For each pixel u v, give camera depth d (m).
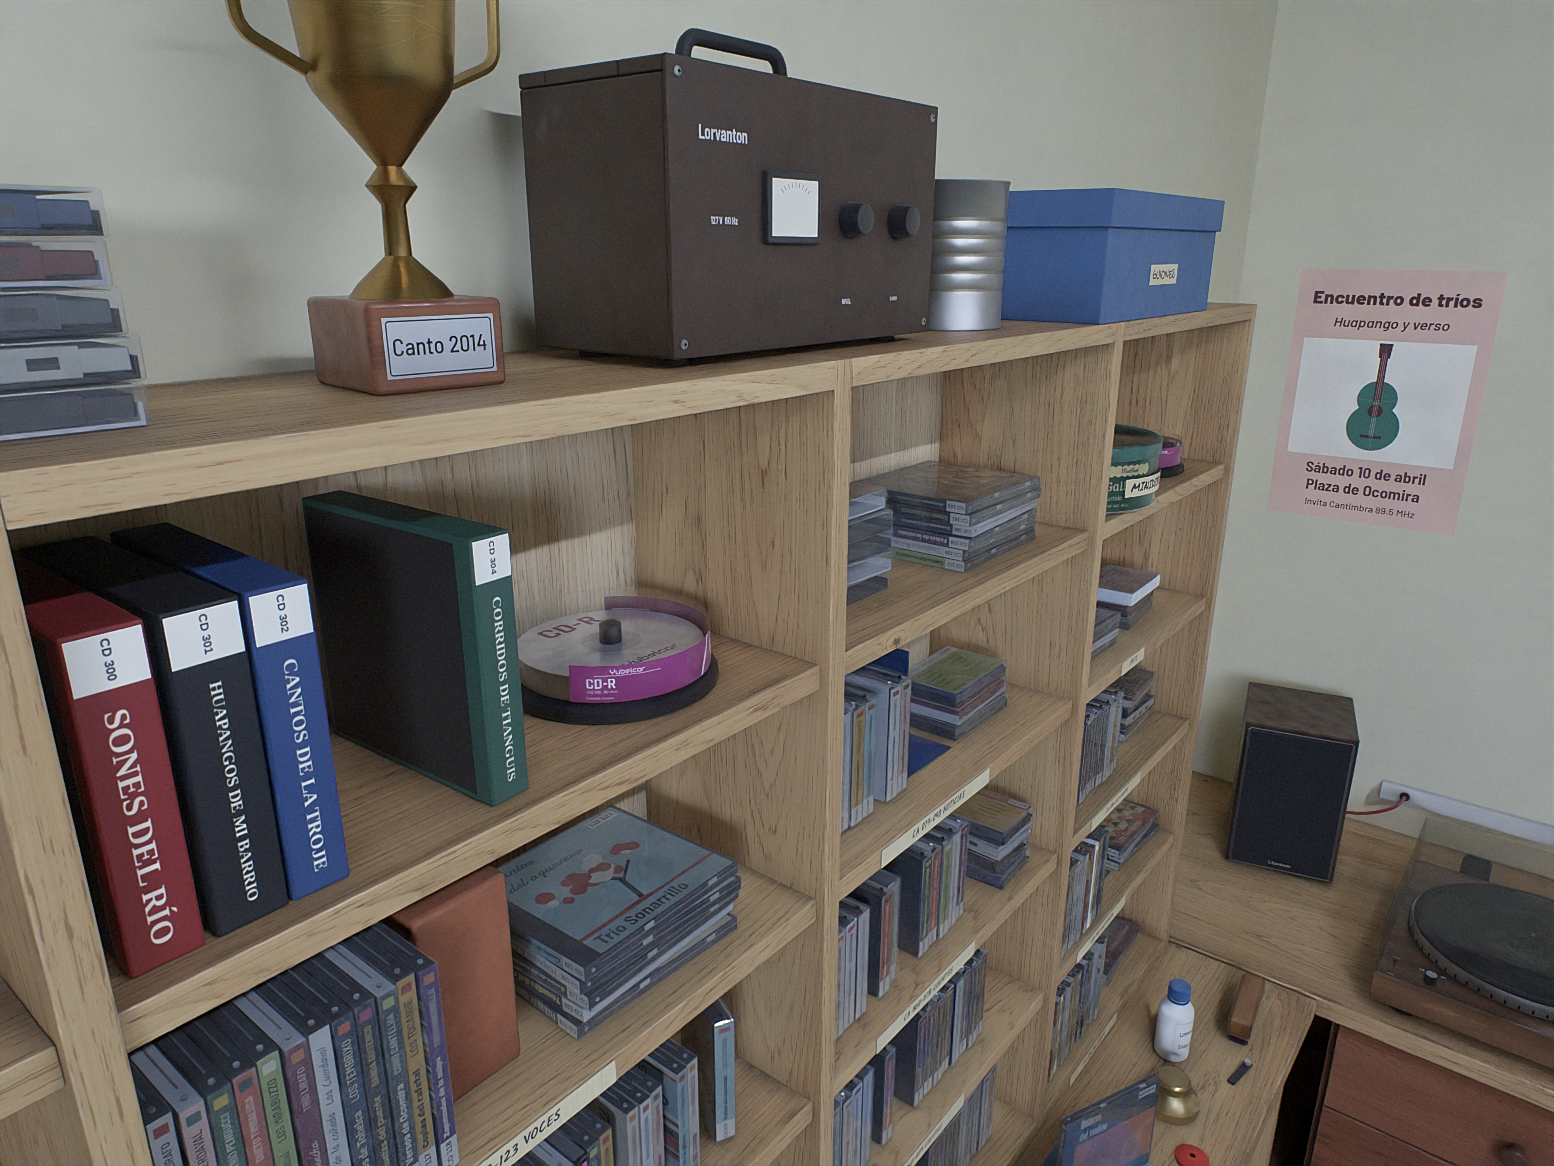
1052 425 1.033
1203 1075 1.351
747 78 0.575
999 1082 1.279
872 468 1.025
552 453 0.709
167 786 0.392
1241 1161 1.224
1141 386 1.408
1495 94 1.583
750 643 0.737
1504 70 1.569
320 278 0.569
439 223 0.618
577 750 0.580
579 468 0.730
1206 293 1.151
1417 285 1.701
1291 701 1.820
